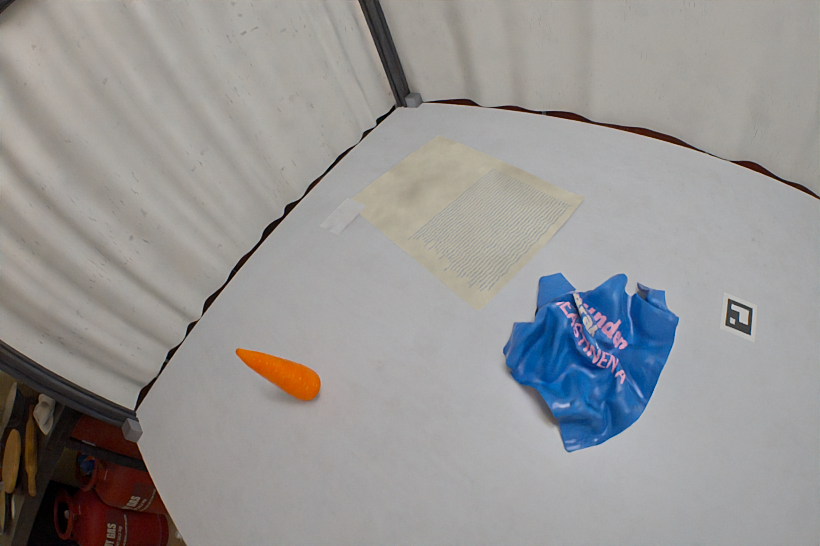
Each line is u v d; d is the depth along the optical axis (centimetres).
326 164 89.0
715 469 26.8
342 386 50.0
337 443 44.5
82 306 45.6
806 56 25.6
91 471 73.0
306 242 73.0
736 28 32.9
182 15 43.2
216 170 65.3
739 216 45.1
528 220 59.0
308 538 36.3
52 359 40.5
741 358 33.1
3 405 59.5
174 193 58.4
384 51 84.1
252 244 78.0
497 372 44.8
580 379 38.6
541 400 40.7
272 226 103.4
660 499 27.9
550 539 29.7
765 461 23.8
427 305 54.6
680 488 27.6
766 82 36.0
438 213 66.3
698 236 46.2
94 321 48.2
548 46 64.2
